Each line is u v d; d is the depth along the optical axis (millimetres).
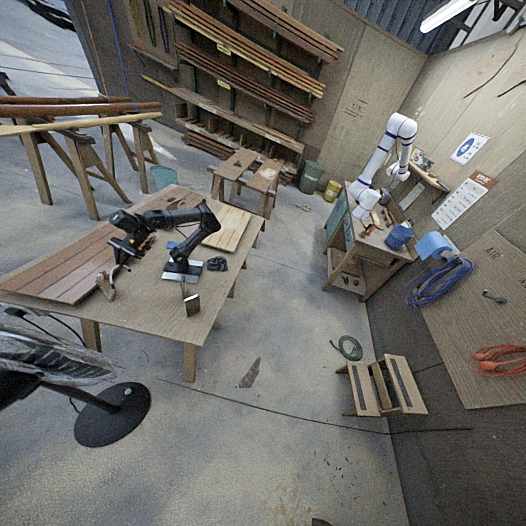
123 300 911
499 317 1136
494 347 1056
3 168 2121
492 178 1473
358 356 1977
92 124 1807
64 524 938
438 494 1184
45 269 861
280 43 3220
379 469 1431
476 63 2081
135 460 1096
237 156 2531
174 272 1080
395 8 3083
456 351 1291
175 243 1227
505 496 951
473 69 2089
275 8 2911
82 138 1696
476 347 1193
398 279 2094
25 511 936
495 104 1694
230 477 1163
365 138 3961
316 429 1459
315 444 1398
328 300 2407
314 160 4342
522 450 937
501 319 1124
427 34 3196
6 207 1845
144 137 2334
